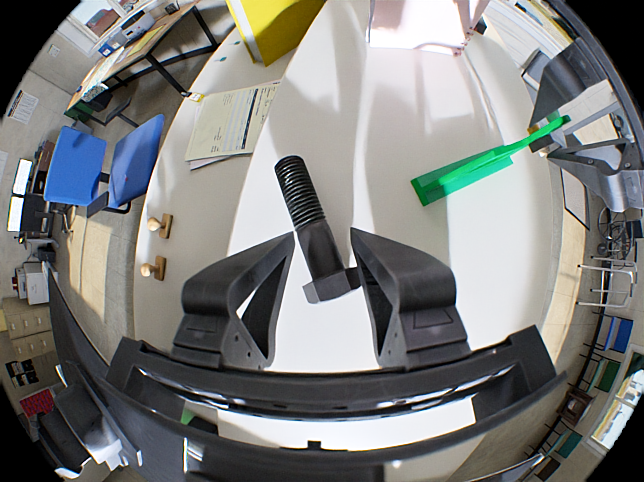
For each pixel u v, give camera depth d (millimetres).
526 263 134
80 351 126
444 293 56
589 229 1077
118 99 1324
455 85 137
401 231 139
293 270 142
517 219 135
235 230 143
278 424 142
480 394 53
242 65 460
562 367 1086
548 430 1041
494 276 136
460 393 54
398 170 139
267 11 266
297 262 142
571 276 1107
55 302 131
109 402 124
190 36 959
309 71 143
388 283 65
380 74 140
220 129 446
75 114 1040
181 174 462
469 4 55
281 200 142
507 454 1092
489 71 135
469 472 1120
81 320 1318
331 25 142
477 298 136
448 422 135
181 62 1278
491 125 136
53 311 132
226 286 62
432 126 138
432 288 56
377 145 140
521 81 132
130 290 1266
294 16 327
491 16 381
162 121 778
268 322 93
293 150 142
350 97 141
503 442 1110
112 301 1279
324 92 142
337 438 140
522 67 636
